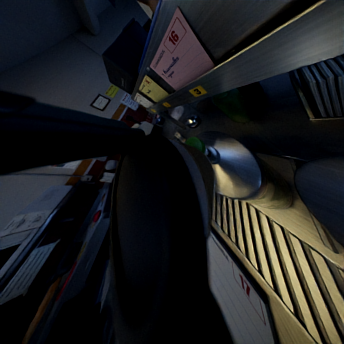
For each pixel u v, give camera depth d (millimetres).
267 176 122
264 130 219
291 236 153
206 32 78
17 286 1123
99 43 1786
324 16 54
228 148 144
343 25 56
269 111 229
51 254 1211
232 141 145
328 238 133
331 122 173
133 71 215
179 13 74
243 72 85
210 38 81
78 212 1323
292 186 164
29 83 1266
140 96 264
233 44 79
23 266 1134
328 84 134
